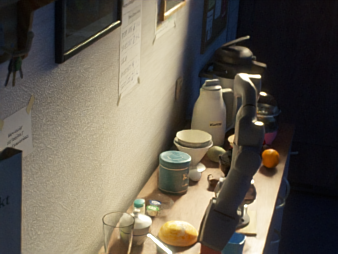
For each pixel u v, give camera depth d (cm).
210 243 182.0
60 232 176.5
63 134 169.2
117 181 220.5
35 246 161.6
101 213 208.5
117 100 208.5
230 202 184.3
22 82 142.7
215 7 341.1
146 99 241.4
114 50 199.0
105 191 209.4
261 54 425.7
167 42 259.8
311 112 429.6
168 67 266.9
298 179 445.5
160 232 213.7
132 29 213.1
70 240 184.8
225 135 295.2
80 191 187.2
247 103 192.4
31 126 150.1
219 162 254.4
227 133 299.1
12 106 139.7
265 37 421.9
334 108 425.4
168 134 283.2
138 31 219.8
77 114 176.7
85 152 186.7
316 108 428.1
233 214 184.4
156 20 239.4
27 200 153.5
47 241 168.6
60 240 177.3
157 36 243.7
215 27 349.5
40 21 147.1
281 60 423.9
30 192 154.5
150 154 258.1
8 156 129.6
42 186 160.8
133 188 240.9
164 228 212.5
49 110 158.6
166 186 240.6
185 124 314.7
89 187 194.1
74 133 176.5
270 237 255.6
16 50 133.8
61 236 177.7
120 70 206.9
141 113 237.5
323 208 437.6
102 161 202.4
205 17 319.3
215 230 182.3
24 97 144.6
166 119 275.9
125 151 224.7
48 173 163.2
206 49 330.3
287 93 429.5
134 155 236.2
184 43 289.0
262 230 221.6
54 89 159.7
